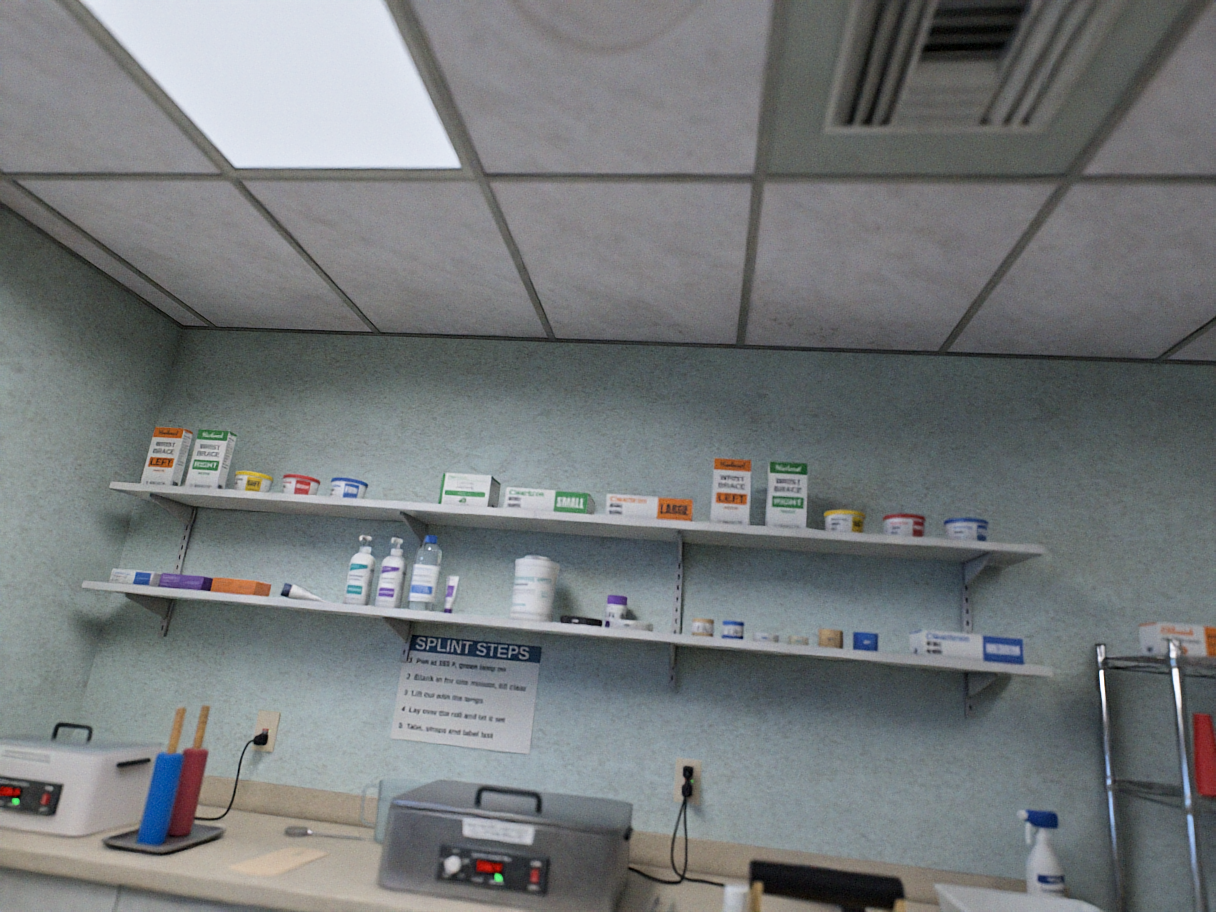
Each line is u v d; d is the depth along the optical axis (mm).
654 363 2444
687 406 2390
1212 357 2187
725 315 2224
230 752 2268
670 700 2153
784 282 2007
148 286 2403
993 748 2018
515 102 1453
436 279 2177
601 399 2433
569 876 1577
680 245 1883
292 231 1996
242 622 2376
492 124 1520
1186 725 1654
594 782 2118
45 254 2149
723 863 2003
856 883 1547
